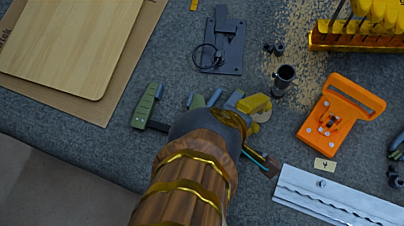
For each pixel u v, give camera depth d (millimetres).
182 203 228
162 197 239
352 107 680
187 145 318
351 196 728
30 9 889
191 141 320
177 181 255
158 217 214
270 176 493
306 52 826
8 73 843
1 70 846
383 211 716
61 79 829
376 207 719
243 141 497
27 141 830
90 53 843
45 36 864
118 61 840
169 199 231
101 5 879
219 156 317
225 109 509
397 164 742
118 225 1520
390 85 791
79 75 829
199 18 869
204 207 240
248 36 847
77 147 798
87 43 851
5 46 864
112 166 783
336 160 753
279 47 818
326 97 700
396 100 780
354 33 732
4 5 917
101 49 844
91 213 1541
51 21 875
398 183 725
